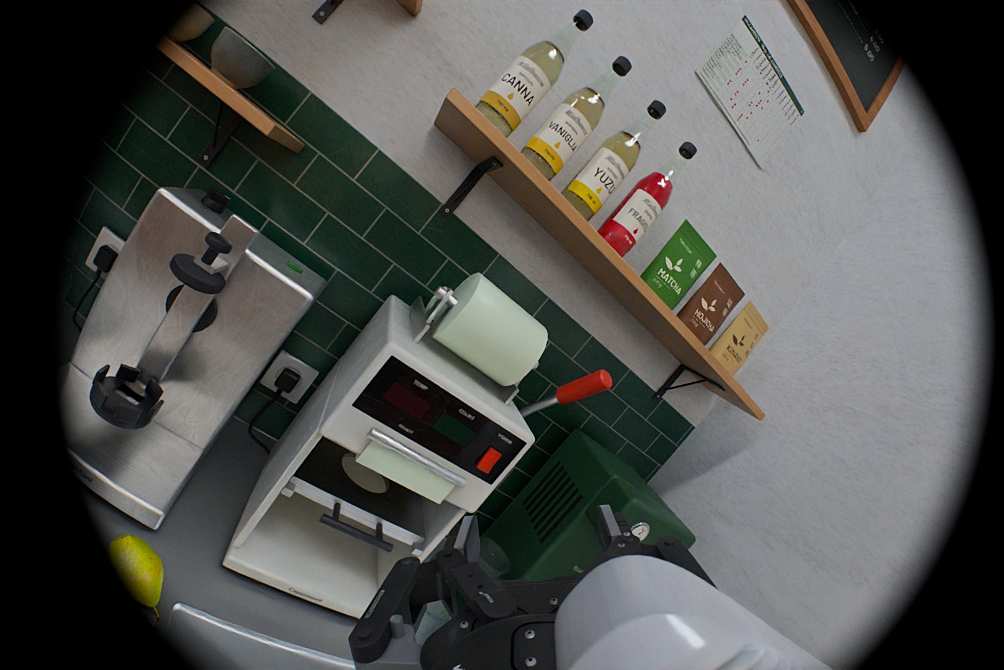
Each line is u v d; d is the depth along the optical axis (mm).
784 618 714
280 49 627
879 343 884
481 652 98
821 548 743
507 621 107
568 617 59
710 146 914
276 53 627
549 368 962
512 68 637
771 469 922
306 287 590
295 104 662
